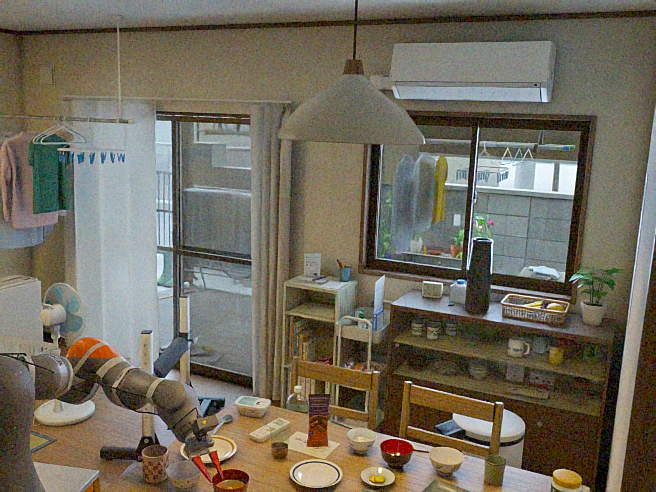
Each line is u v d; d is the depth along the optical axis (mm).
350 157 3858
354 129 1647
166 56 4323
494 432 2468
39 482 1910
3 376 1754
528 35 3322
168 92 4362
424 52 3348
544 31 3286
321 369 2803
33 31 4793
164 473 2031
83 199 4715
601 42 3182
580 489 1862
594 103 3238
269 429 2357
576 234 3439
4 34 4767
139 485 2008
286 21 3855
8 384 1752
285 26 3896
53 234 5051
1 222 4324
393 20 3604
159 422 3917
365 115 1671
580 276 3395
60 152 4077
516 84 3169
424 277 3791
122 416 3976
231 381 4553
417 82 3381
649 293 514
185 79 4285
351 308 3903
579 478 1875
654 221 900
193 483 1969
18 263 5107
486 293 3339
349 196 3901
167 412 1995
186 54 4251
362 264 3927
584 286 3394
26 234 4544
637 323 1115
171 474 2011
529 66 3124
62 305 3874
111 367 2127
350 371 2752
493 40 3401
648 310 516
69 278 4971
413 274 3856
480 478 2122
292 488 2023
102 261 4685
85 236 4769
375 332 3486
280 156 3940
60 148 4072
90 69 4627
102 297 4745
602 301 3367
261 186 4070
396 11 3362
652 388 523
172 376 4610
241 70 4090
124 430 3802
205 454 1988
